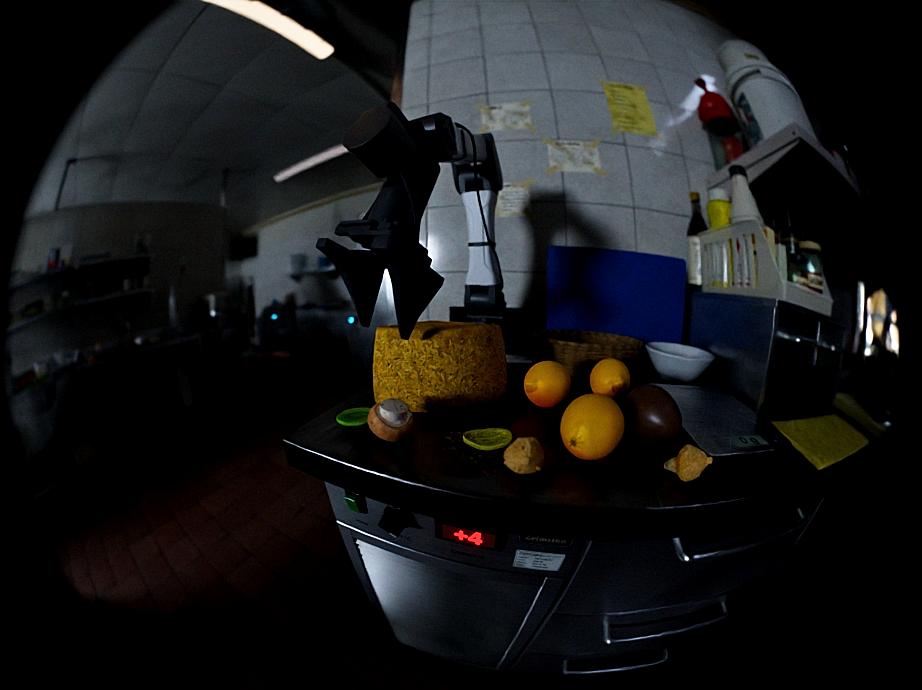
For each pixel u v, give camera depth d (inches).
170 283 66.32
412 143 8.73
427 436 11.24
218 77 26.45
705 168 17.45
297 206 155.21
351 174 119.53
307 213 157.40
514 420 12.49
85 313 30.29
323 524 43.52
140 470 39.89
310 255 163.33
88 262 25.60
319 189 132.97
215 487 46.08
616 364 13.02
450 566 11.49
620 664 10.31
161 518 29.76
